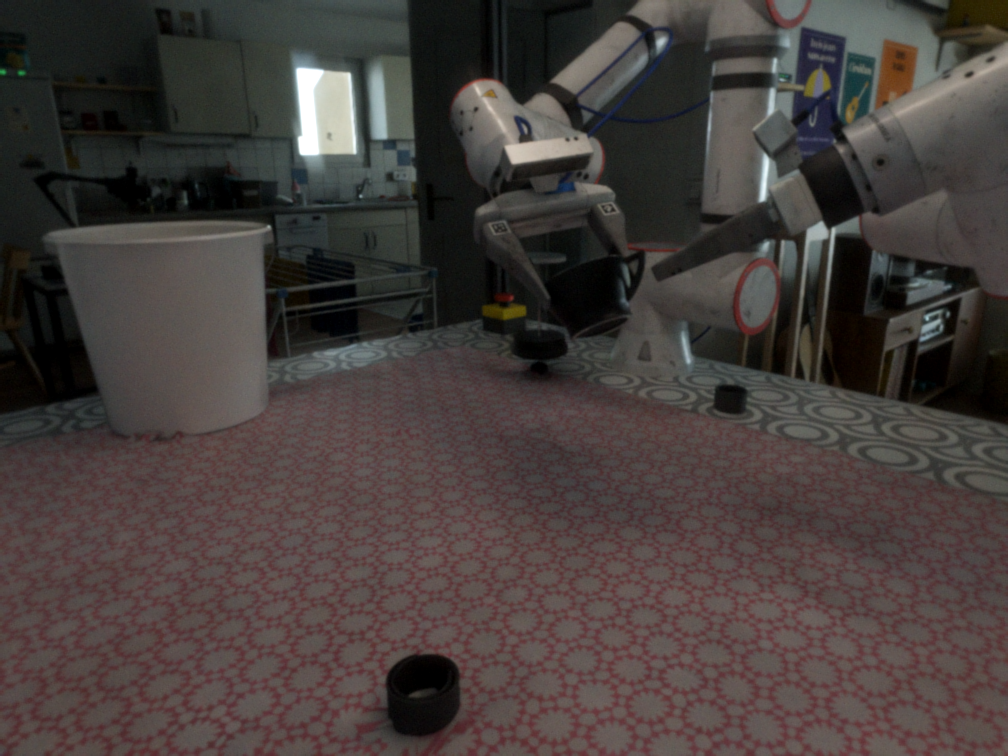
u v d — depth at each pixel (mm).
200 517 717
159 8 5062
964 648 517
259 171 5953
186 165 5565
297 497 759
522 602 571
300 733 440
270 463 846
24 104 4283
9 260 3517
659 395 1084
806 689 478
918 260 3667
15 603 578
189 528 696
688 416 992
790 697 471
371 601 577
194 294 874
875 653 512
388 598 581
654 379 1164
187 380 904
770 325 2739
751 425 958
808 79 2907
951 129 504
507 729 444
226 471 825
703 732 442
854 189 544
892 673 492
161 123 5274
